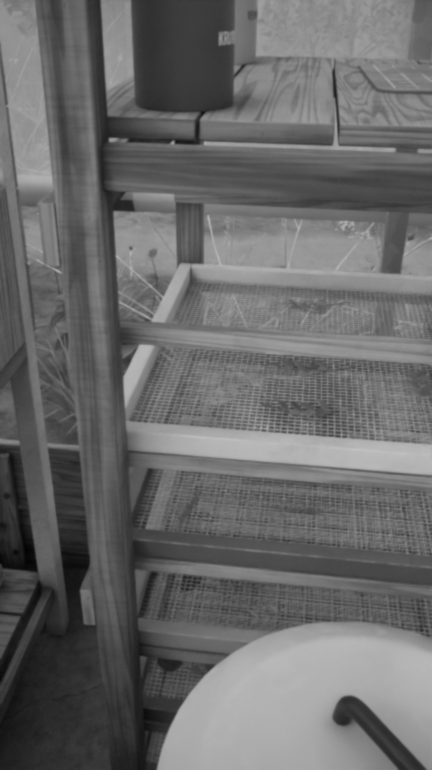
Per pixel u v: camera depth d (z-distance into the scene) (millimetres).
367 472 823
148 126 673
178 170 655
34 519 1637
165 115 676
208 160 647
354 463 823
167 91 685
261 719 628
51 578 1720
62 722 1603
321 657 688
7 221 1289
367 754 590
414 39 1262
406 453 808
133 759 1063
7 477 1859
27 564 2026
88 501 839
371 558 893
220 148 648
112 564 881
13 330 1352
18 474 1878
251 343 764
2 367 1313
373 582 899
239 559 914
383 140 652
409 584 895
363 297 1245
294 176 644
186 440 837
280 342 759
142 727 1074
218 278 1308
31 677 1704
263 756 597
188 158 648
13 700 1650
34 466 1564
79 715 1619
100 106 644
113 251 722
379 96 789
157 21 659
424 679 665
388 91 810
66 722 1603
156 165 655
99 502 837
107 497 832
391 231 1427
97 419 782
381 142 653
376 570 894
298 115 682
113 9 6395
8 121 1267
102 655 963
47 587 1733
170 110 694
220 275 1305
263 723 624
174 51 667
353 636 716
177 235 1305
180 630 999
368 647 700
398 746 559
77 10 591
